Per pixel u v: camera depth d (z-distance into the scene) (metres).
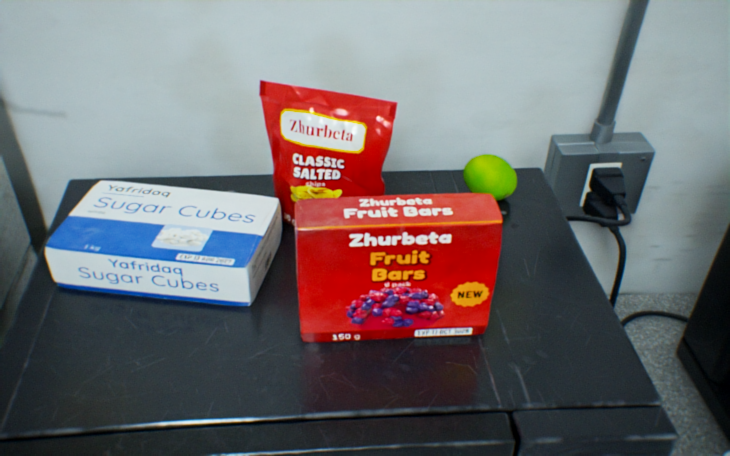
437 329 0.670
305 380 0.634
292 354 0.657
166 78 0.890
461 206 0.615
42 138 0.930
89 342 0.666
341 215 0.602
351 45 0.880
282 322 0.687
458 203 0.618
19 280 0.911
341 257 0.606
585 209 0.982
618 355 0.664
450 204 0.617
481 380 0.638
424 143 0.974
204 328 0.680
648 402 0.626
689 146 1.009
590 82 0.936
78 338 0.669
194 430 0.596
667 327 1.088
